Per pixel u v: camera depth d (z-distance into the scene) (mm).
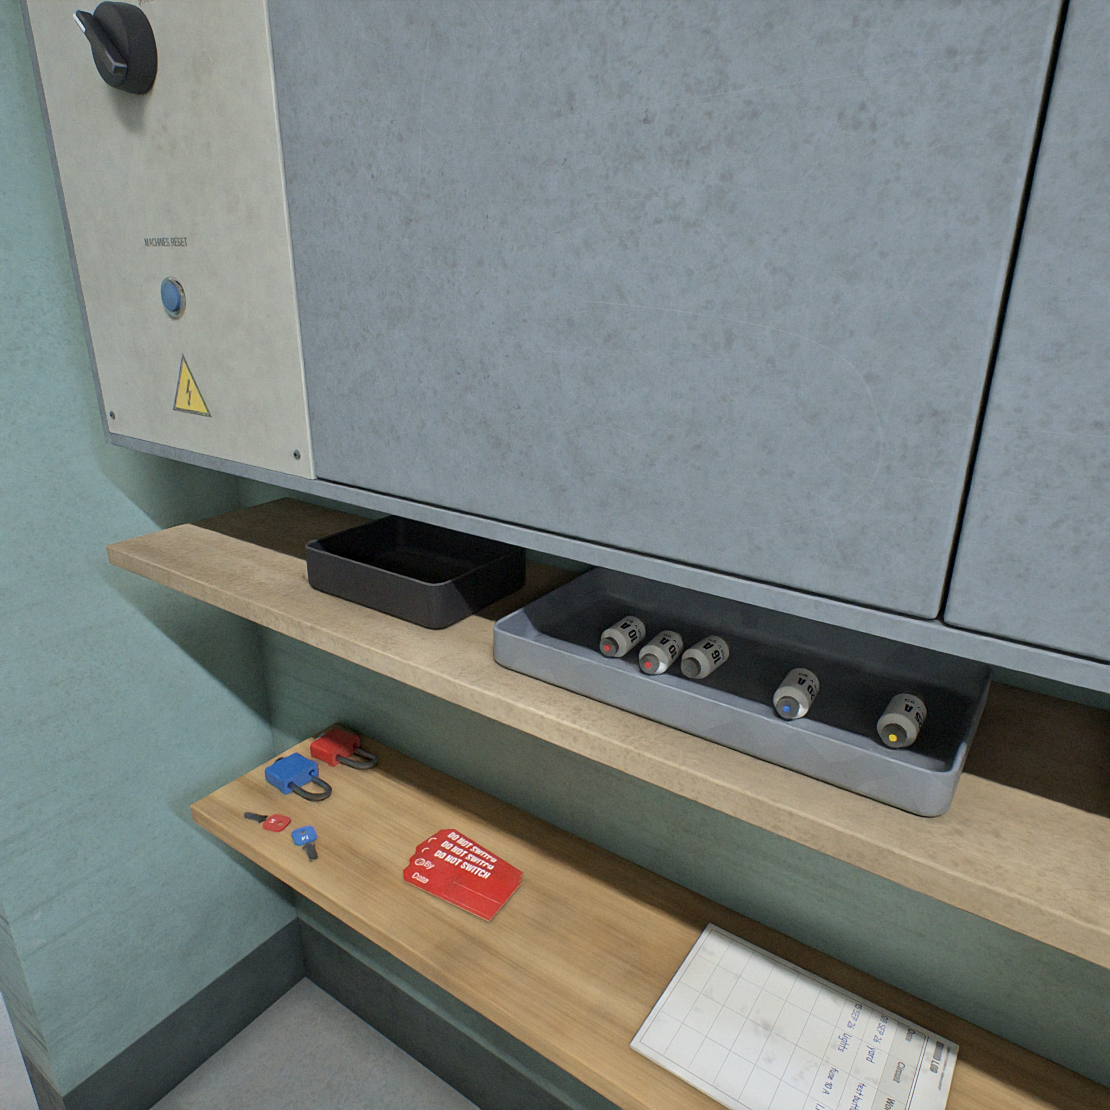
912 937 640
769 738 444
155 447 716
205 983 1140
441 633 606
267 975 1239
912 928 638
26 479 807
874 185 326
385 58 448
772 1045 607
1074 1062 592
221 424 645
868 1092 573
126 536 905
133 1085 1074
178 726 1014
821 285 349
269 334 577
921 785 400
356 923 735
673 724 480
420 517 541
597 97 384
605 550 459
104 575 894
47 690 869
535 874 780
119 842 980
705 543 420
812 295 353
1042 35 282
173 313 634
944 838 394
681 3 349
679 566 434
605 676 500
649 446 423
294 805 876
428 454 519
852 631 550
